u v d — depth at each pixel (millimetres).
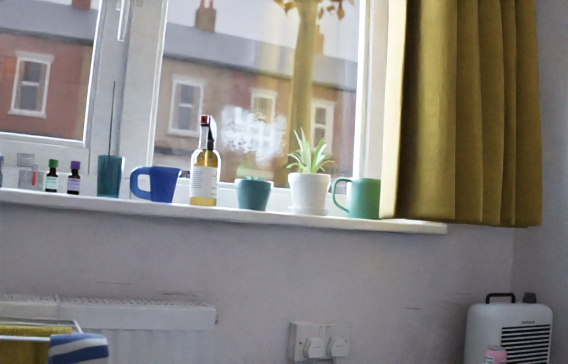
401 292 1461
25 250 1070
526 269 1597
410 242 1480
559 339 1459
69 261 1108
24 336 854
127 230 1163
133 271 1164
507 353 1337
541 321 1381
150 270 1180
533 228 1590
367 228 1367
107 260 1142
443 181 1174
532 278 1573
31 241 1076
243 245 1275
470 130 1233
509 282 1642
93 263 1129
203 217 1190
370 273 1420
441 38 1210
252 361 1271
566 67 1523
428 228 1450
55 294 1038
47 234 1091
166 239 1199
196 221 1230
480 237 1593
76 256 1114
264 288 1292
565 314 1453
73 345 835
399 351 1451
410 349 1467
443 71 1200
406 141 1287
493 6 1285
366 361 1405
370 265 1421
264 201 1284
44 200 1049
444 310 1523
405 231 1418
